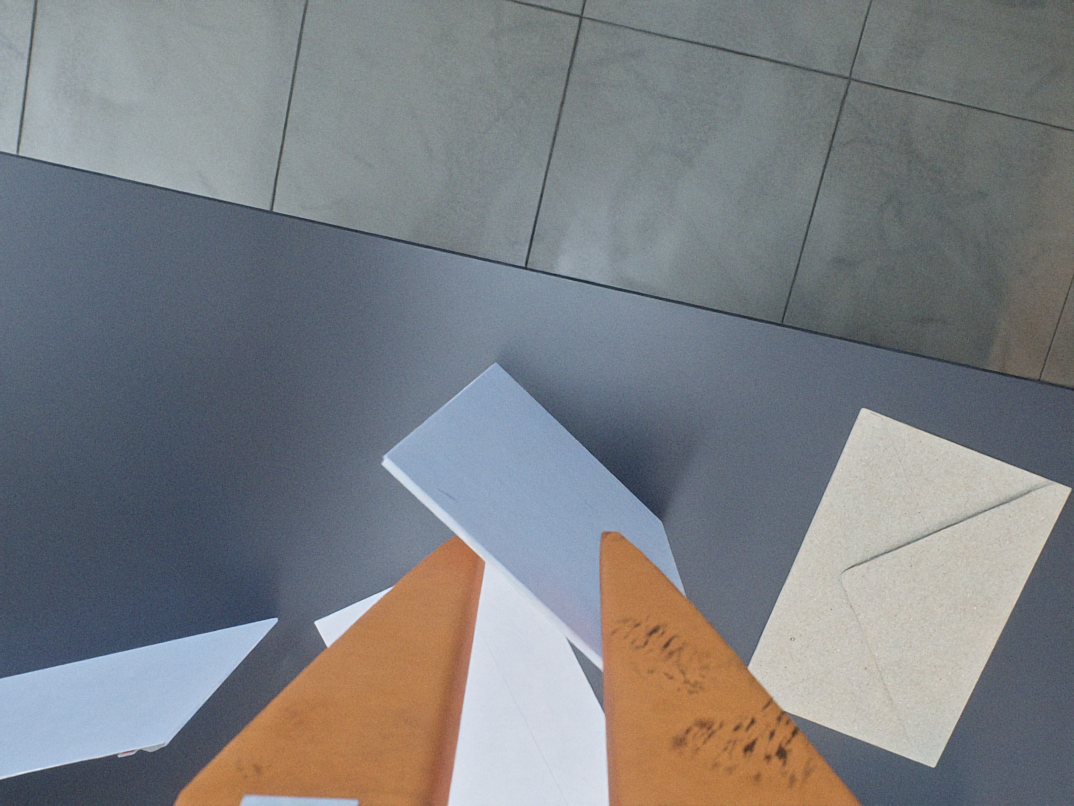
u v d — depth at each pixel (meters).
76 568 0.433
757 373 0.403
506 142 1.204
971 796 0.432
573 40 1.178
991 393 0.400
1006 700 0.423
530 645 0.427
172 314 0.410
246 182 1.229
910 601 0.413
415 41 1.188
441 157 1.211
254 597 0.432
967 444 0.404
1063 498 0.404
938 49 1.160
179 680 0.375
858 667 0.423
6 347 0.417
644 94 1.186
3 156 0.402
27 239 0.408
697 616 0.174
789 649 0.422
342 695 0.148
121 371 0.416
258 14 1.191
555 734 0.435
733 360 0.402
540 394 0.409
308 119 1.211
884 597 0.414
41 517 0.430
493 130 1.202
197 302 0.409
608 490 0.367
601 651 0.191
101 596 0.435
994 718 0.425
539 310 0.403
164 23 1.199
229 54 1.202
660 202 1.208
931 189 1.189
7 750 0.344
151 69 1.210
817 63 1.169
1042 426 0.401
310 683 0.151
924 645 0.417
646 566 0.192
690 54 1.175
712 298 1.226
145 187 0.401
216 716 0.443
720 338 0.401
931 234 1.199
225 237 0.403
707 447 0.409
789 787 0.130
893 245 1.204
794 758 0.136
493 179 1.213
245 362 0.413
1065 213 1.187
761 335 0.400
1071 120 1.167
